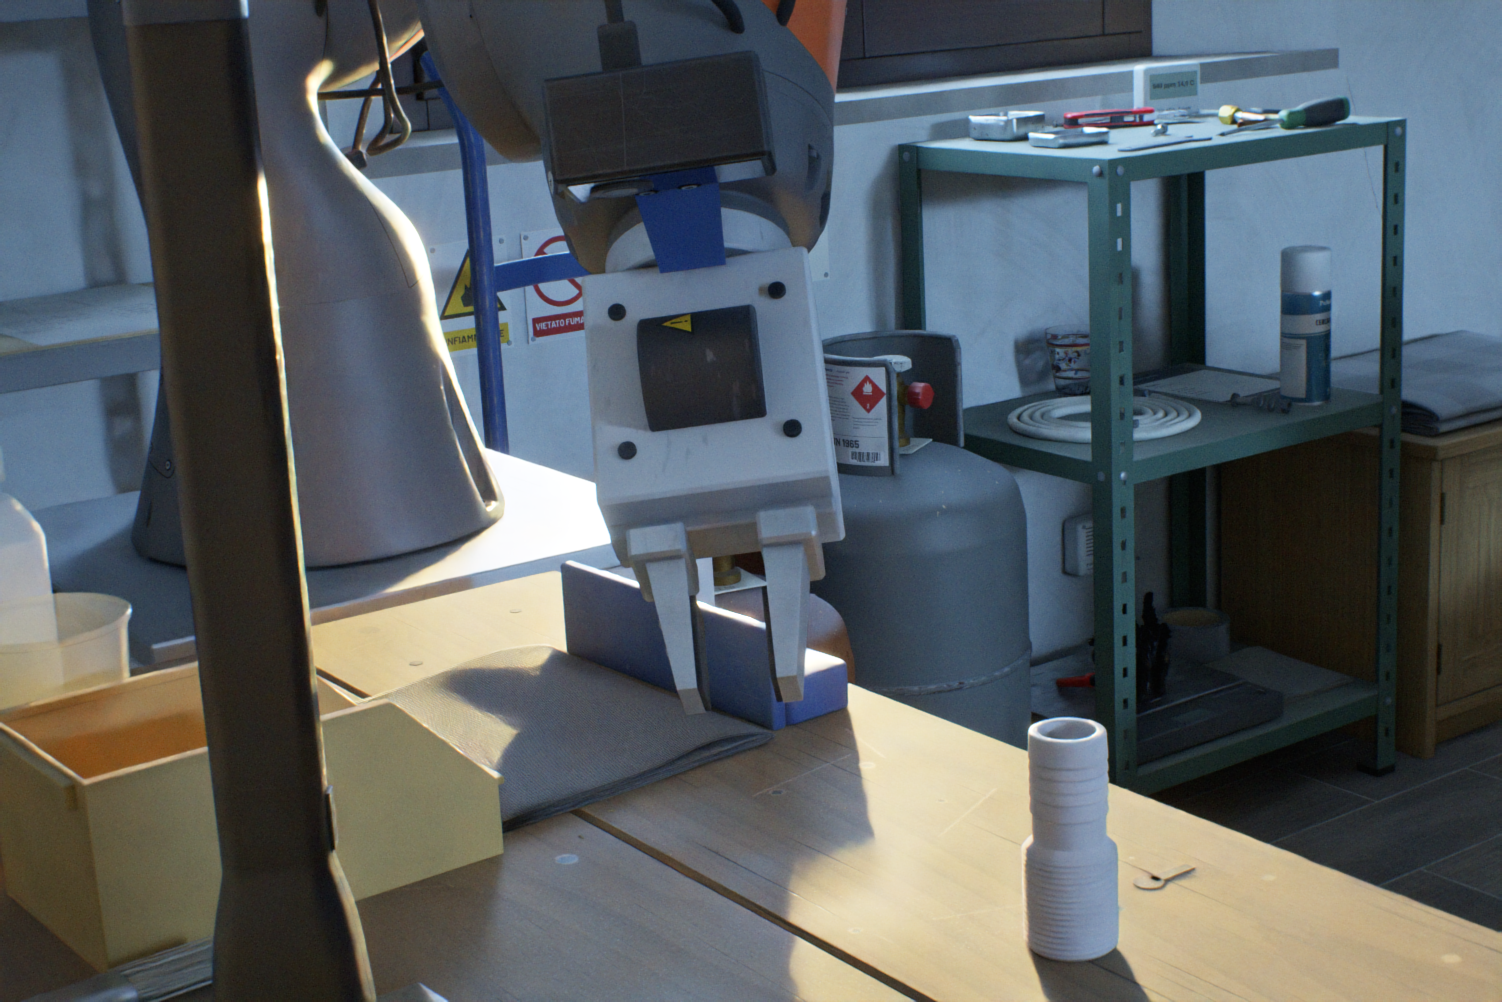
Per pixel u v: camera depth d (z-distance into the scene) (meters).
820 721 1.036
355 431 1.386
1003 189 3.007
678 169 0.679
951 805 0.929
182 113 0.471
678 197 0.726
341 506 1.379
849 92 2.964
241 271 0.480
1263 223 3.310
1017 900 0.836
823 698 1.040
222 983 0.514
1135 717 2.756
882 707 1.050
